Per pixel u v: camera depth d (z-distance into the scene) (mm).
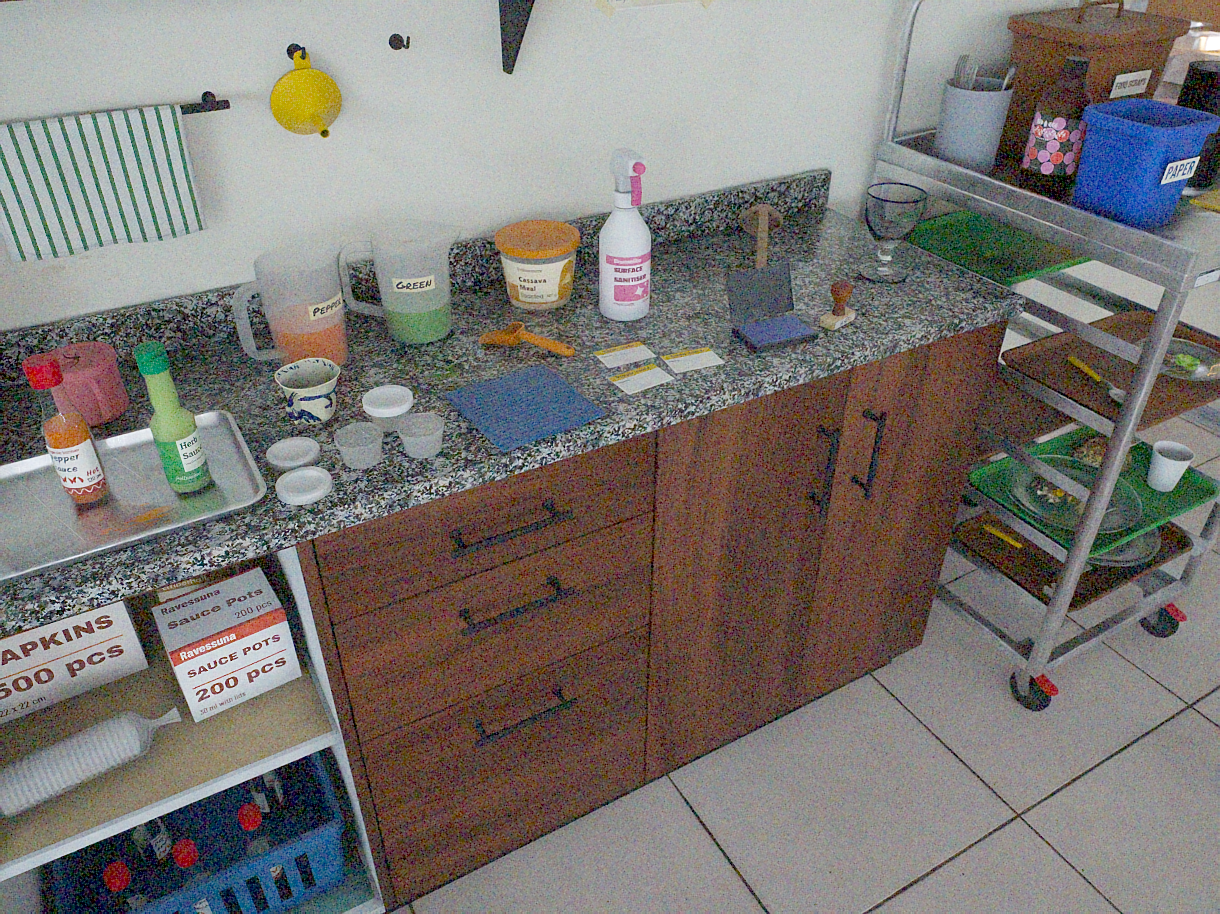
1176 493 1884
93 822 1121
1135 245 1401
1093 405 1632
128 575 929
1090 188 1497
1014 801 1740
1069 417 2119
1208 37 2802
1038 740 1856
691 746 1672
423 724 1286
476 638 1254
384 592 1133
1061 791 1759
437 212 1443
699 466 1307
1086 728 1881
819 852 1654
